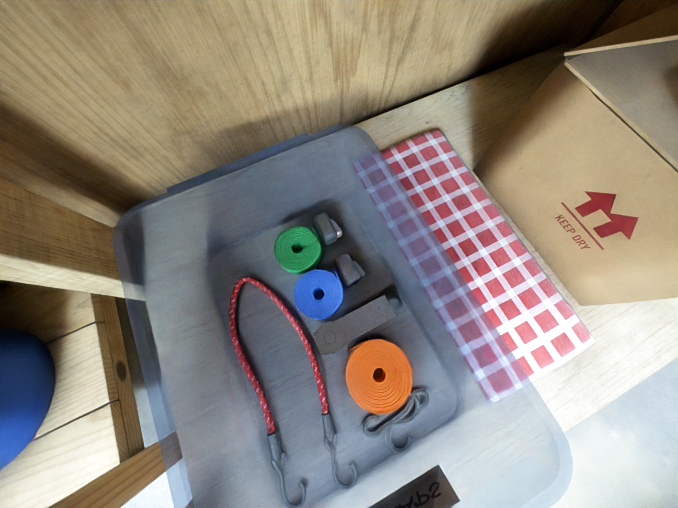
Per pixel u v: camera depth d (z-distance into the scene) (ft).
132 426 1.335
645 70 0.831
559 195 1.059
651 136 0.748
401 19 1.143
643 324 1.184
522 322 1.158
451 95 1.613
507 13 1.382
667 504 1.498
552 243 1.188
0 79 0.751
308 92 1.256
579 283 1.155
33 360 1.243
